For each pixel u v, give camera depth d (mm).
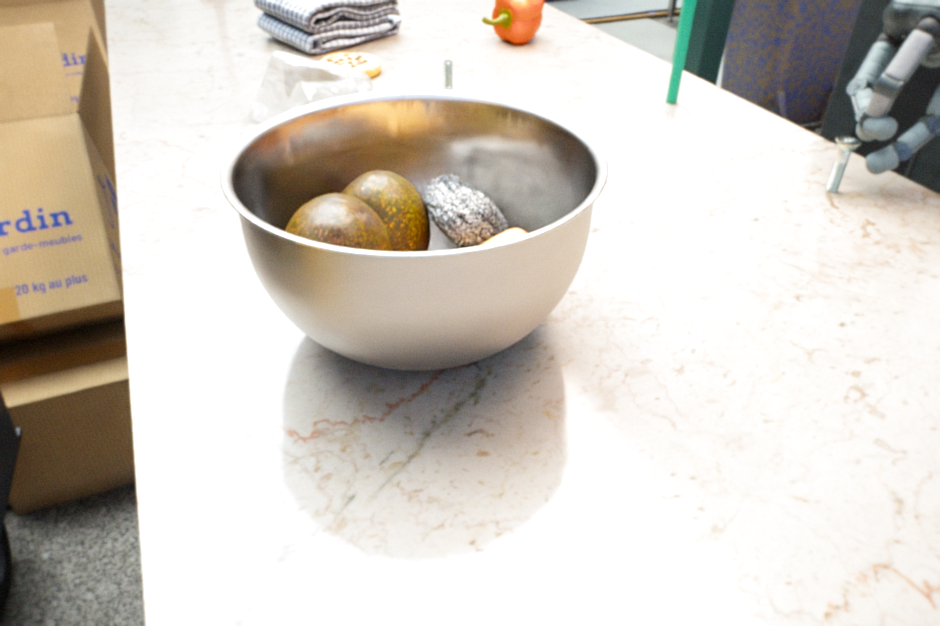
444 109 547
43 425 1244
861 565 359
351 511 383
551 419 440
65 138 1288
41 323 1264
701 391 462
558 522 378
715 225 637
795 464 412
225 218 641
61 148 1283
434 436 428
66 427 1264
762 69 2540
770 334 510
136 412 442
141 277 563
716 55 2483
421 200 516
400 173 573
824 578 353
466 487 397
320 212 431
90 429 1286
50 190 1263
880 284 563
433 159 571
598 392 460
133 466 1371
